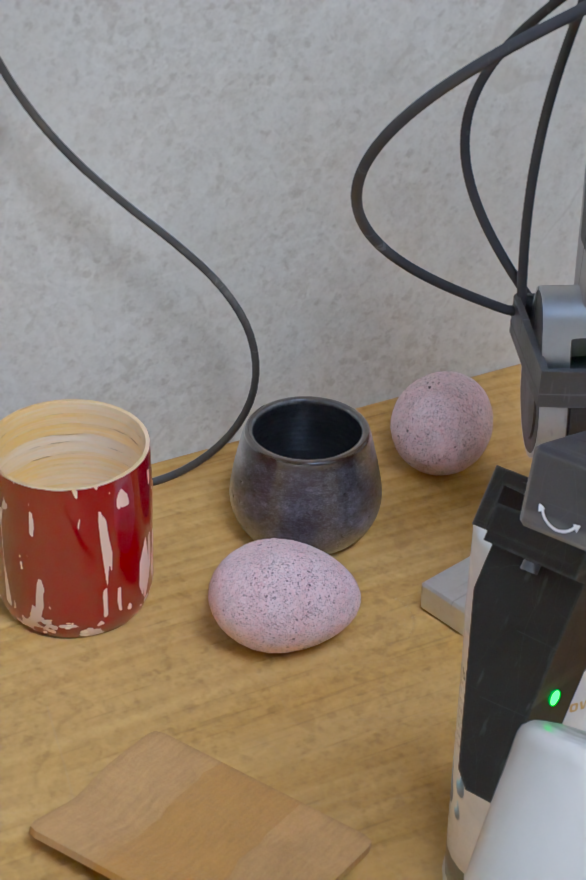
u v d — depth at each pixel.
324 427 1.101
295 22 1.046
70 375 1.094
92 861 0.862
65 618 1.000
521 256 0.944
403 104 1.108
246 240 1.104
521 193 1.184
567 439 0.507
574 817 0.532
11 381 1.077
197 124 1.049
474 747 0.583
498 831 0.548
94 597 0.995
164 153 1.049
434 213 1.160
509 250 1.203
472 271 1.198
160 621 1.027
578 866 0.530
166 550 1.079
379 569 1.068
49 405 1.022
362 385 1.203
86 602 0.995
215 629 1.022
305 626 0.976
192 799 0.906
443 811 0.912
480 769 0.580
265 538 1.060
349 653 1.008
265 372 1.160
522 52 1.129
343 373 1.190
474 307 1.214
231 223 1.093
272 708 0.971
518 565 0.589
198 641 1.014
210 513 1.110
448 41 1.100
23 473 1.034
